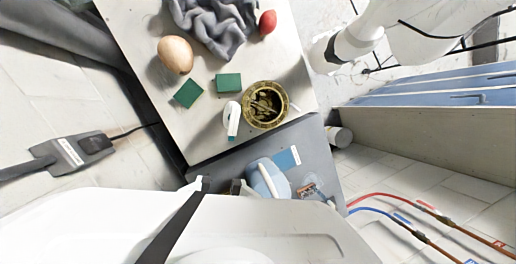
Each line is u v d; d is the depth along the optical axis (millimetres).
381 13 353
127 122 575
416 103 1054
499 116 713
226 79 570
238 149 684
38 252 56
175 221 73
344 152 1619
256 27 588
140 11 506
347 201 1070
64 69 419
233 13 507
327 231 98
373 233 830
